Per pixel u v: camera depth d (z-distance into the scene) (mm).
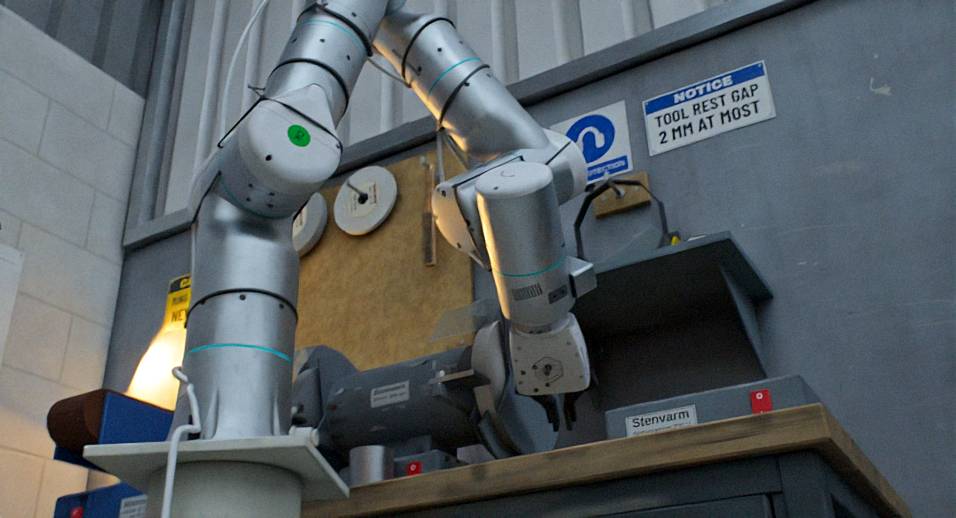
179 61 3124
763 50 1901
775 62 1875
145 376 2494
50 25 2814
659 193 1894
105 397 1603
